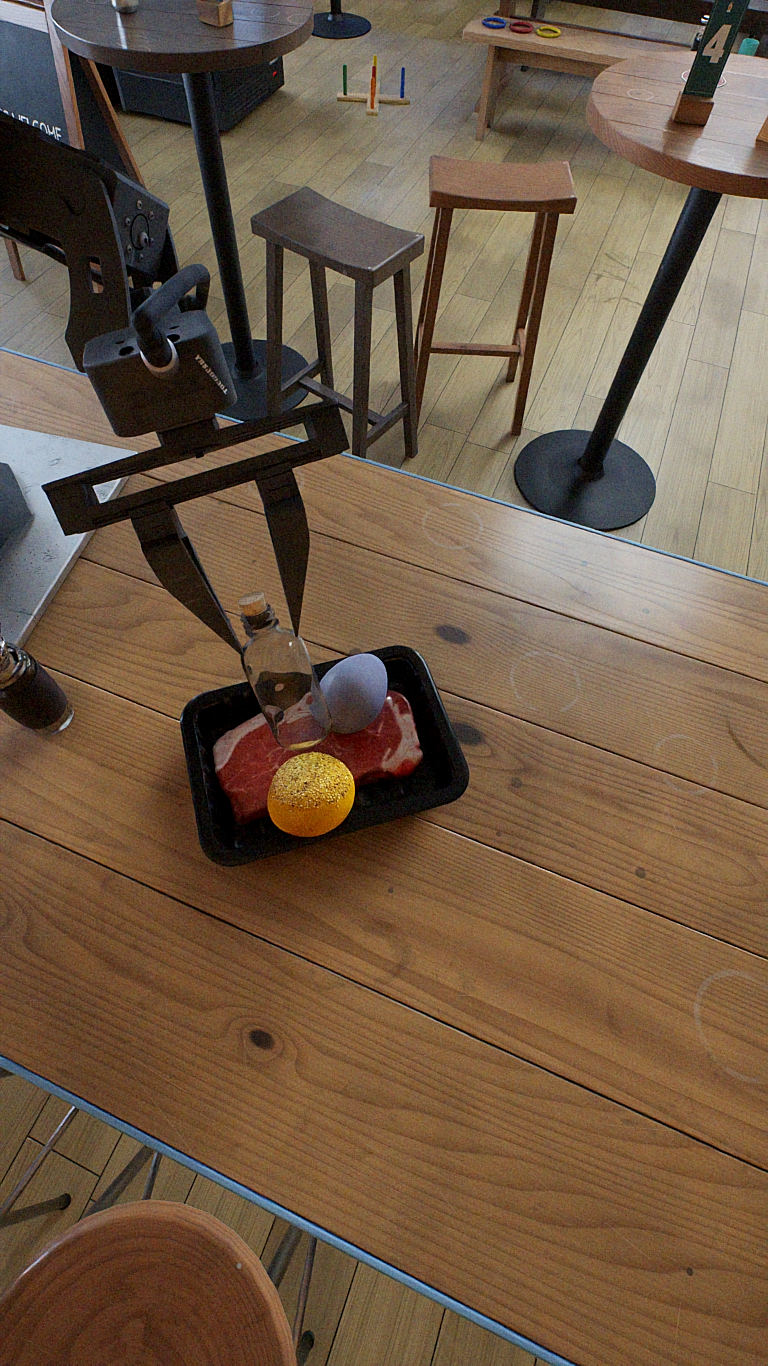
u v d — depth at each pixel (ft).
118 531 2.270
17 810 1.750
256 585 2.164
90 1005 1.518
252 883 1.669
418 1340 3.700
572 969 1.585
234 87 11.270
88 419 2.564
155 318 0.537
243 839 1.724
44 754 1.835
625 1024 1.527
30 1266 1.989
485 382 8.189
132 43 4.617
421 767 1.843
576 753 1.882
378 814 1.631
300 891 1.662
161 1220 2.046
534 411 7.925
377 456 7.441
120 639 2.041
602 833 1.762
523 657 2.047
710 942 1.625
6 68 7.085
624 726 1.931
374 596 2.154
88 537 2.227
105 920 1.615
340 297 9.075
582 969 1.586
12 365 2.724
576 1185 1.371
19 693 1.629
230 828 1.734
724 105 4.331
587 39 10.453
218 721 1.869
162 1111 1.418
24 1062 1.457
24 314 8.669
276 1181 1.361
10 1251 3.849
